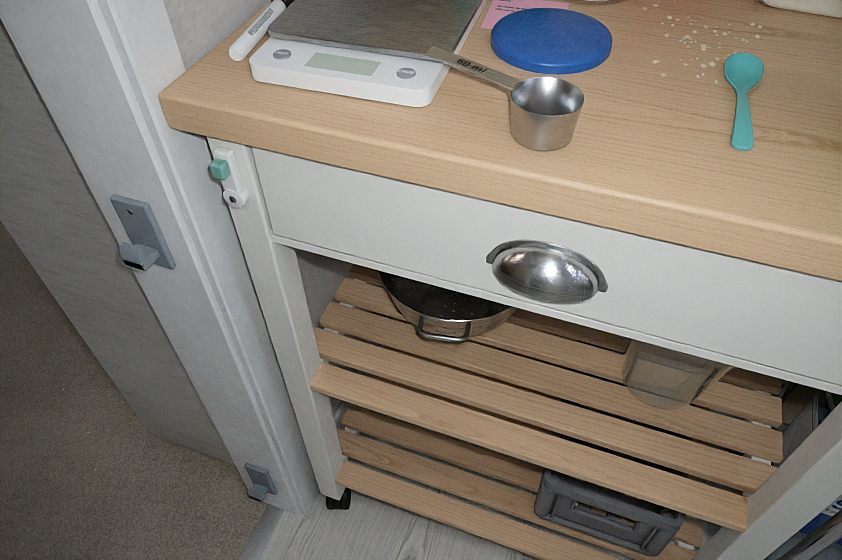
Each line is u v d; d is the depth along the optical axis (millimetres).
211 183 625
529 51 533
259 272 672
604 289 506
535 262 493
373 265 600
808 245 400
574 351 859
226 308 717
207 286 689
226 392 878
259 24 569
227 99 510
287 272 680
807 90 508
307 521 1174
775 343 484
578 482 1030
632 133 470
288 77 512
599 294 515
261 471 1052
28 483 1232
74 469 1251
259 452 1006
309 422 911
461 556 1127
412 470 1061
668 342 530
